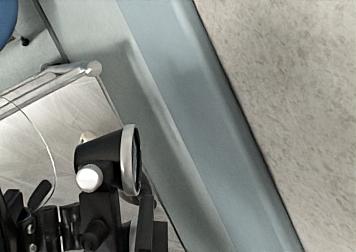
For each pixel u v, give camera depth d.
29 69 1.297
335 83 0.216
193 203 0.662
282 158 0.310
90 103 0.475
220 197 0.442
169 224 0.512
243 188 0.364
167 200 0.876
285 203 0.345
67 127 0.466
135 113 0.729
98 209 0.165
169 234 0.513
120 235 0.169
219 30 0.301
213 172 0.421
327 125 0.240
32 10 1.299
